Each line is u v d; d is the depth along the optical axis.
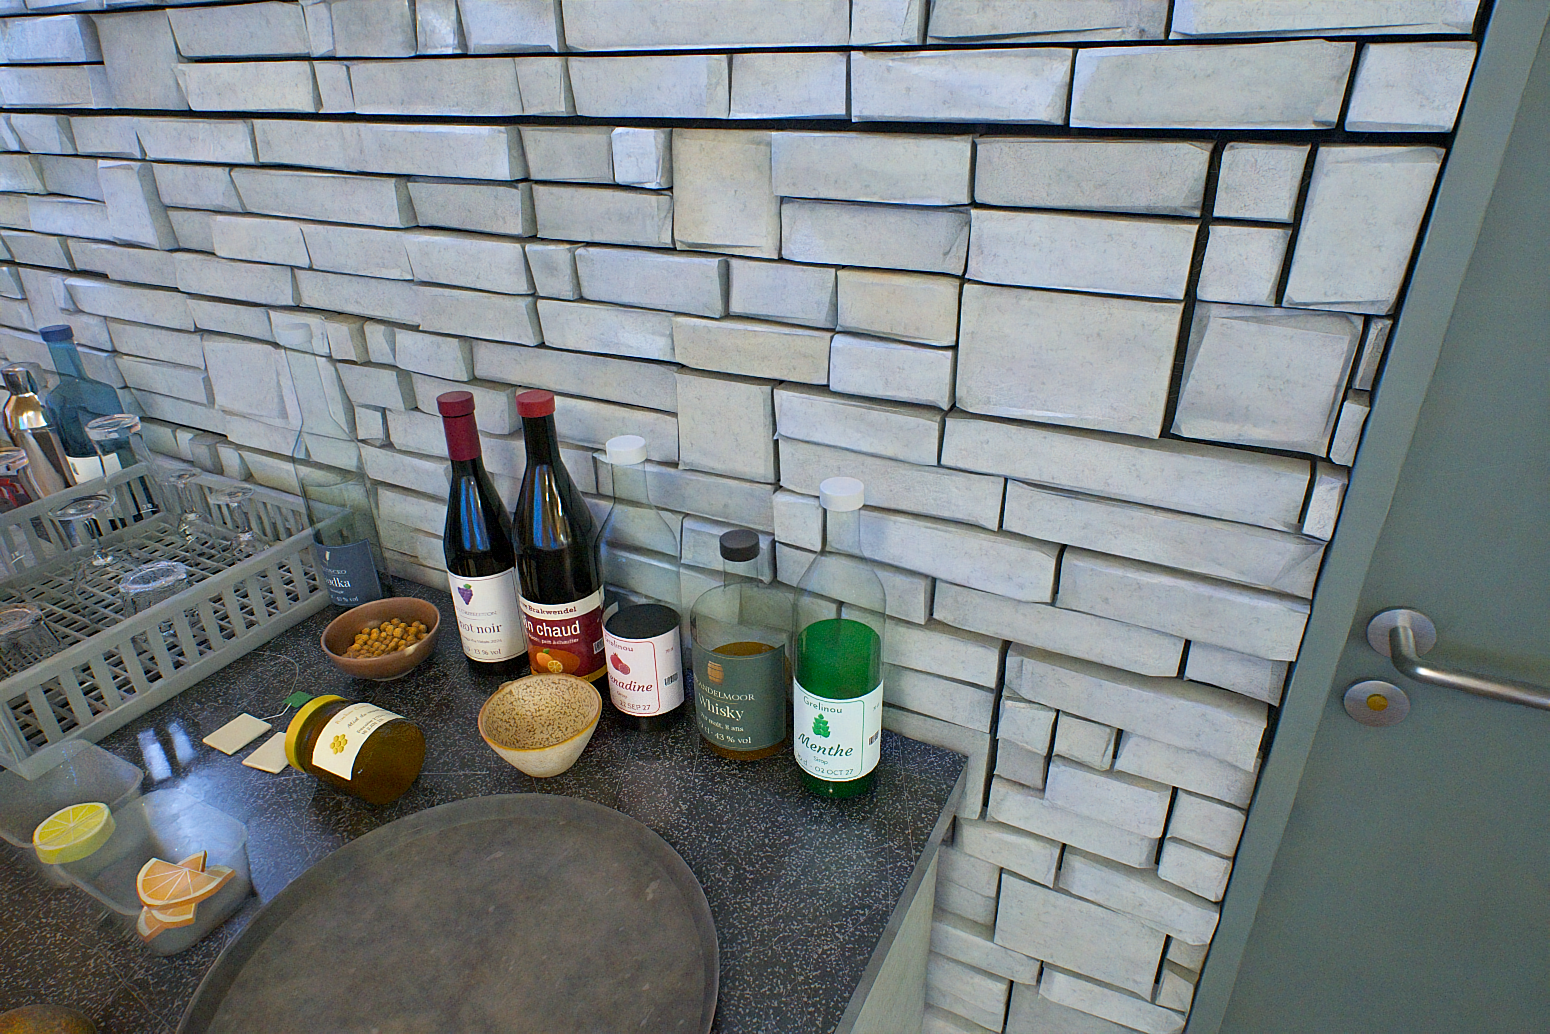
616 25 0.733
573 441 0.948
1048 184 0.628
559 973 0.656
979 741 0.855
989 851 0.894
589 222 0.826
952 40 0.623
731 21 0.684
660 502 0.924
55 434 1.270
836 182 0.689
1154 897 0.826
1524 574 0.766
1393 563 0.810
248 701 0.948
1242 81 0.548
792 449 0.821
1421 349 0.556
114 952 0.684
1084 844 0.846
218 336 1.165
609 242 0.826
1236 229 0.583
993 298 0.676
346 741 0.781
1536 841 0.852
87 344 1.302
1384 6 0.502
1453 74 0.499
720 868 0.743
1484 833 0.871
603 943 0.678
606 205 0.808
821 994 0.643
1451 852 0.894
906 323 0.712
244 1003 0.640
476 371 0.972
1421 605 0.813
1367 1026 1.020
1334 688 0.880
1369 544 0.615
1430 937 0.941
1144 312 0.626
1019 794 0.858
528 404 0.805
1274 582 0.670
